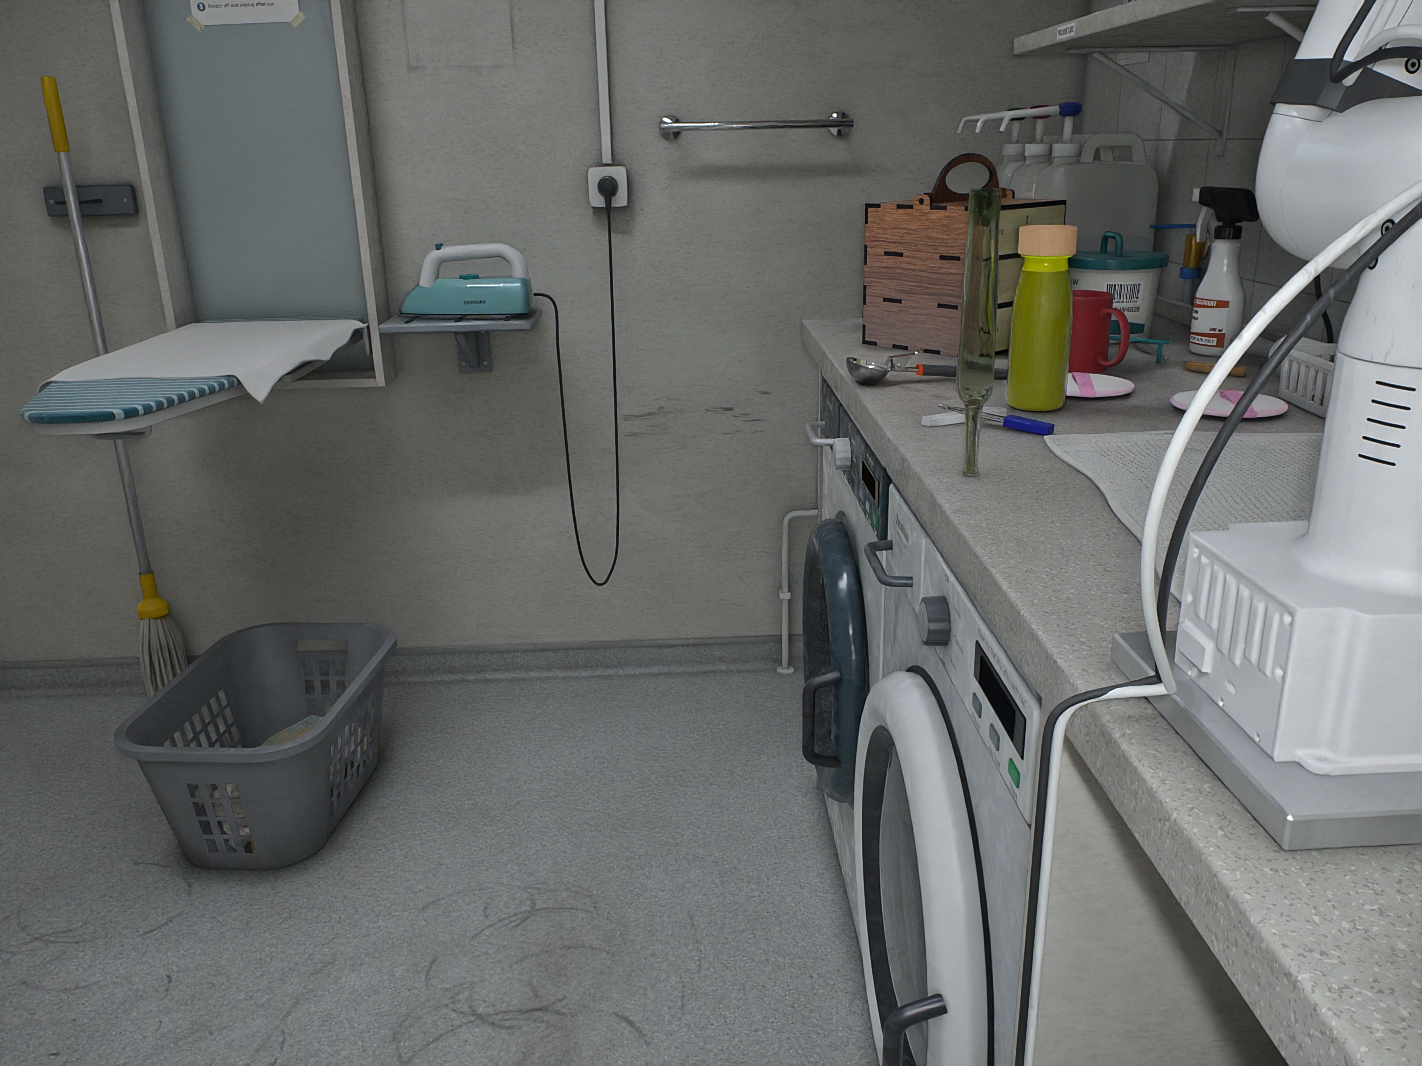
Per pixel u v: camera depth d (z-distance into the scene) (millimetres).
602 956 1774
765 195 2387
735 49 2292
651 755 2357
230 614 2647
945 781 1029
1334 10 553
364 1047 1604
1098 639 678
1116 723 580
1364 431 499
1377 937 422
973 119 2240
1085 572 783
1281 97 568
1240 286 1502
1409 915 434
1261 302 1652
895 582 1217
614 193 2344
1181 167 1898
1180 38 1571
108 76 2263
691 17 2270
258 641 2358
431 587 2645
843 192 2392
